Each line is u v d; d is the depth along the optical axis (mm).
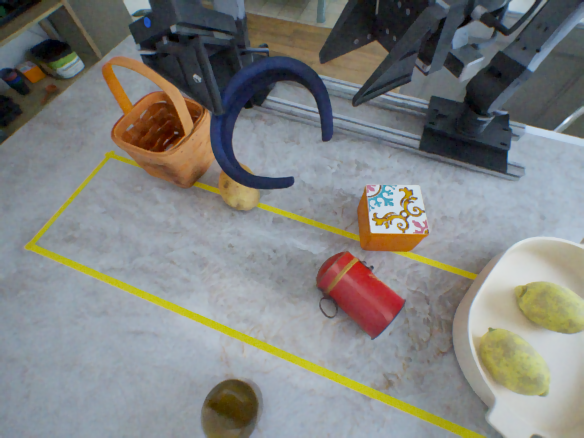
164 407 417
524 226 557
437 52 278
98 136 676
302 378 434
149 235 551
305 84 313
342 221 564
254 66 306
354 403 418
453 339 447
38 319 477
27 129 688
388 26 306
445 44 273
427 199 588
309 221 564
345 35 319
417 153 644
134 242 544
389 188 504
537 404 409
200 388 428
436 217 568
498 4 289
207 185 607
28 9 1641
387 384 430
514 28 258
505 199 588
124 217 570
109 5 1677
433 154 631
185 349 454
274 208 579
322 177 616
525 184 605
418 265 520
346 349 453
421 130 682
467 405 417
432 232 552
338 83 728
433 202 585
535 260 514
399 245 504
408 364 442
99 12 1748
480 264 520
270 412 413
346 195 594
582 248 470
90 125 694
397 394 423
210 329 468
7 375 437
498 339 401
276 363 444
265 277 510
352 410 414
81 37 1993
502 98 517
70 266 521
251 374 437
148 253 533
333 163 635
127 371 439
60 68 1861
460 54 330
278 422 408
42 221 566
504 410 362
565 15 424
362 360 445
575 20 425
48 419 410
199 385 430
